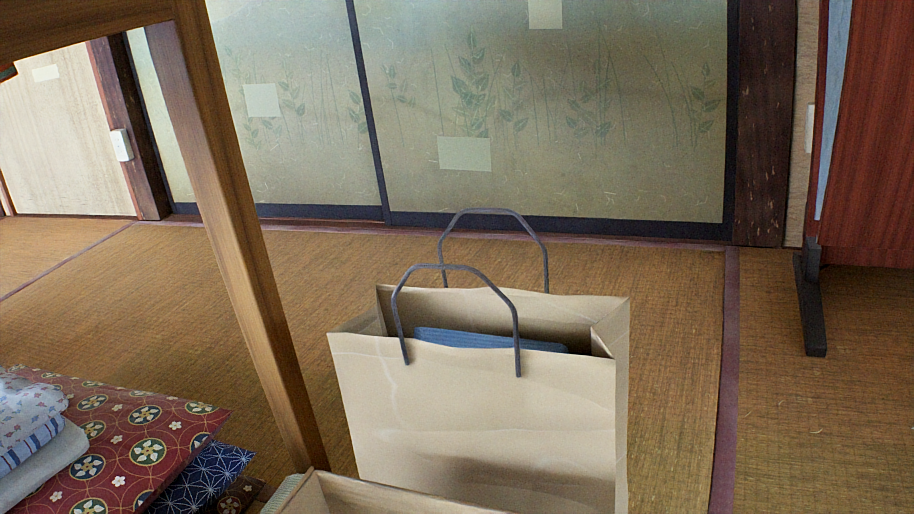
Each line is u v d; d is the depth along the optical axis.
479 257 1.414
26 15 0.404
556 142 1.381
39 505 0.606
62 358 1.239
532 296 0.597
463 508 0.486
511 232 1.512
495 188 1.489
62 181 2.101
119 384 1.125
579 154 1.373
